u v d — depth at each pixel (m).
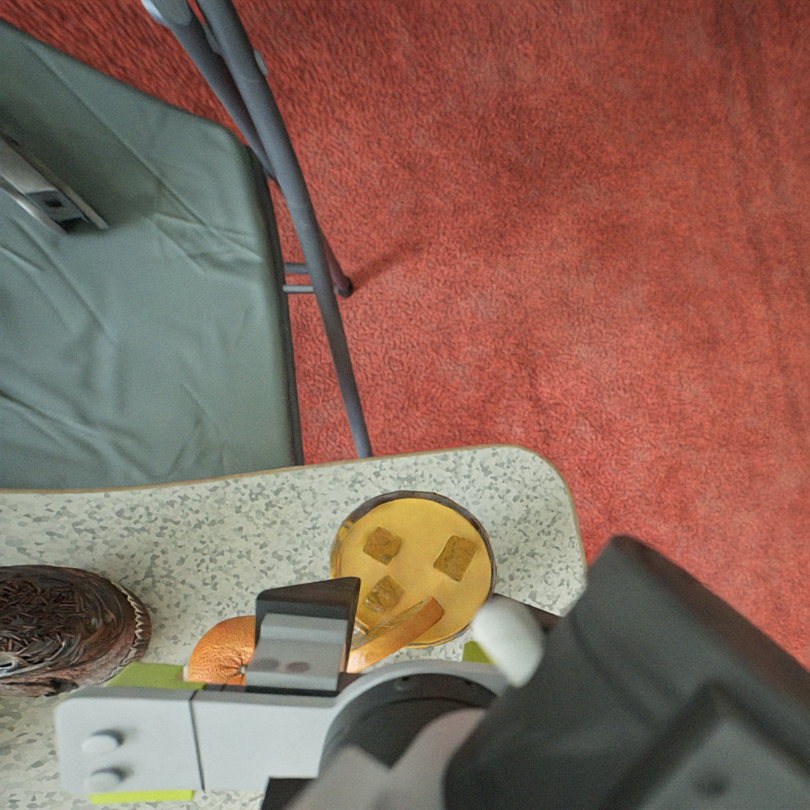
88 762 0.153
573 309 1.209
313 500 0.381
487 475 0.411
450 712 0.155
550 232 1.206
